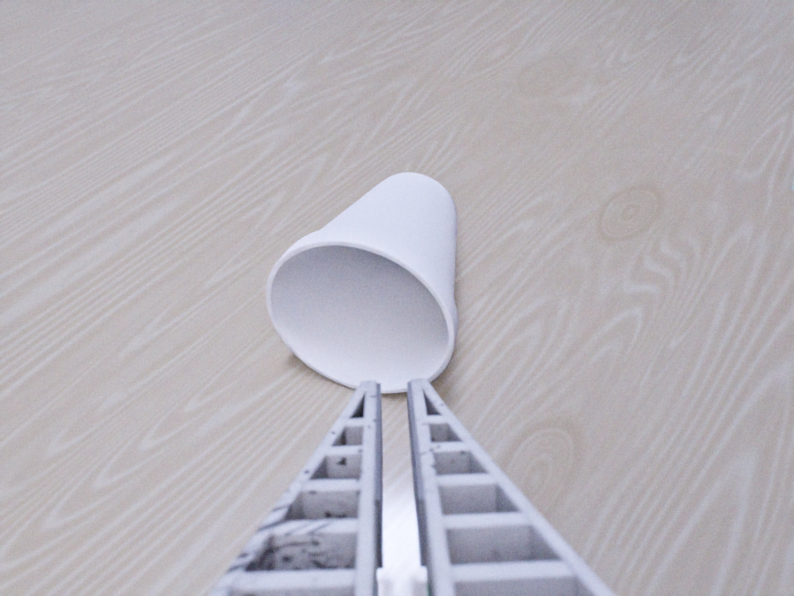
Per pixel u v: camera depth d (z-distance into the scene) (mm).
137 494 234
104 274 307
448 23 466
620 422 251
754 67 422
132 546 222
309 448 246
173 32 465
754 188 341
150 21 477
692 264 305
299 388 263
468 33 456
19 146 377
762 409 253
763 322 282
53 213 337
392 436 249
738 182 345
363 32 459
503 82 413
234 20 475
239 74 424
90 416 256
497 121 384
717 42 444
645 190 341
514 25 463
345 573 86
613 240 317
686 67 422
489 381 264
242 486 236
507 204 335
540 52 437
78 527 226
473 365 270
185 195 344
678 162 356
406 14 476
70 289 301
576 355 272
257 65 431
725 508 227
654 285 297
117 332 284
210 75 424
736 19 466
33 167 363
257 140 376
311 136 377
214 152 369
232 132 381
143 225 329
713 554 217
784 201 334
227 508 231
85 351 277
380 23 468
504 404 257
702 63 426
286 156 365
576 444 245
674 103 395
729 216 327
